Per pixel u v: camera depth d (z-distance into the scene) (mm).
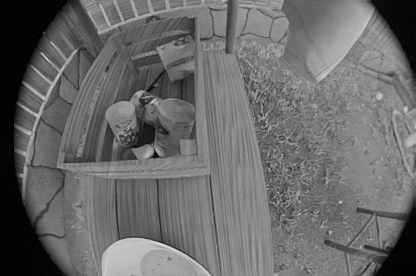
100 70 267
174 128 239
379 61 842
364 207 473
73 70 567
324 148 575
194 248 277
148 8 563
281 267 407
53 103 441
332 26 87
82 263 339
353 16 62
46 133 400
